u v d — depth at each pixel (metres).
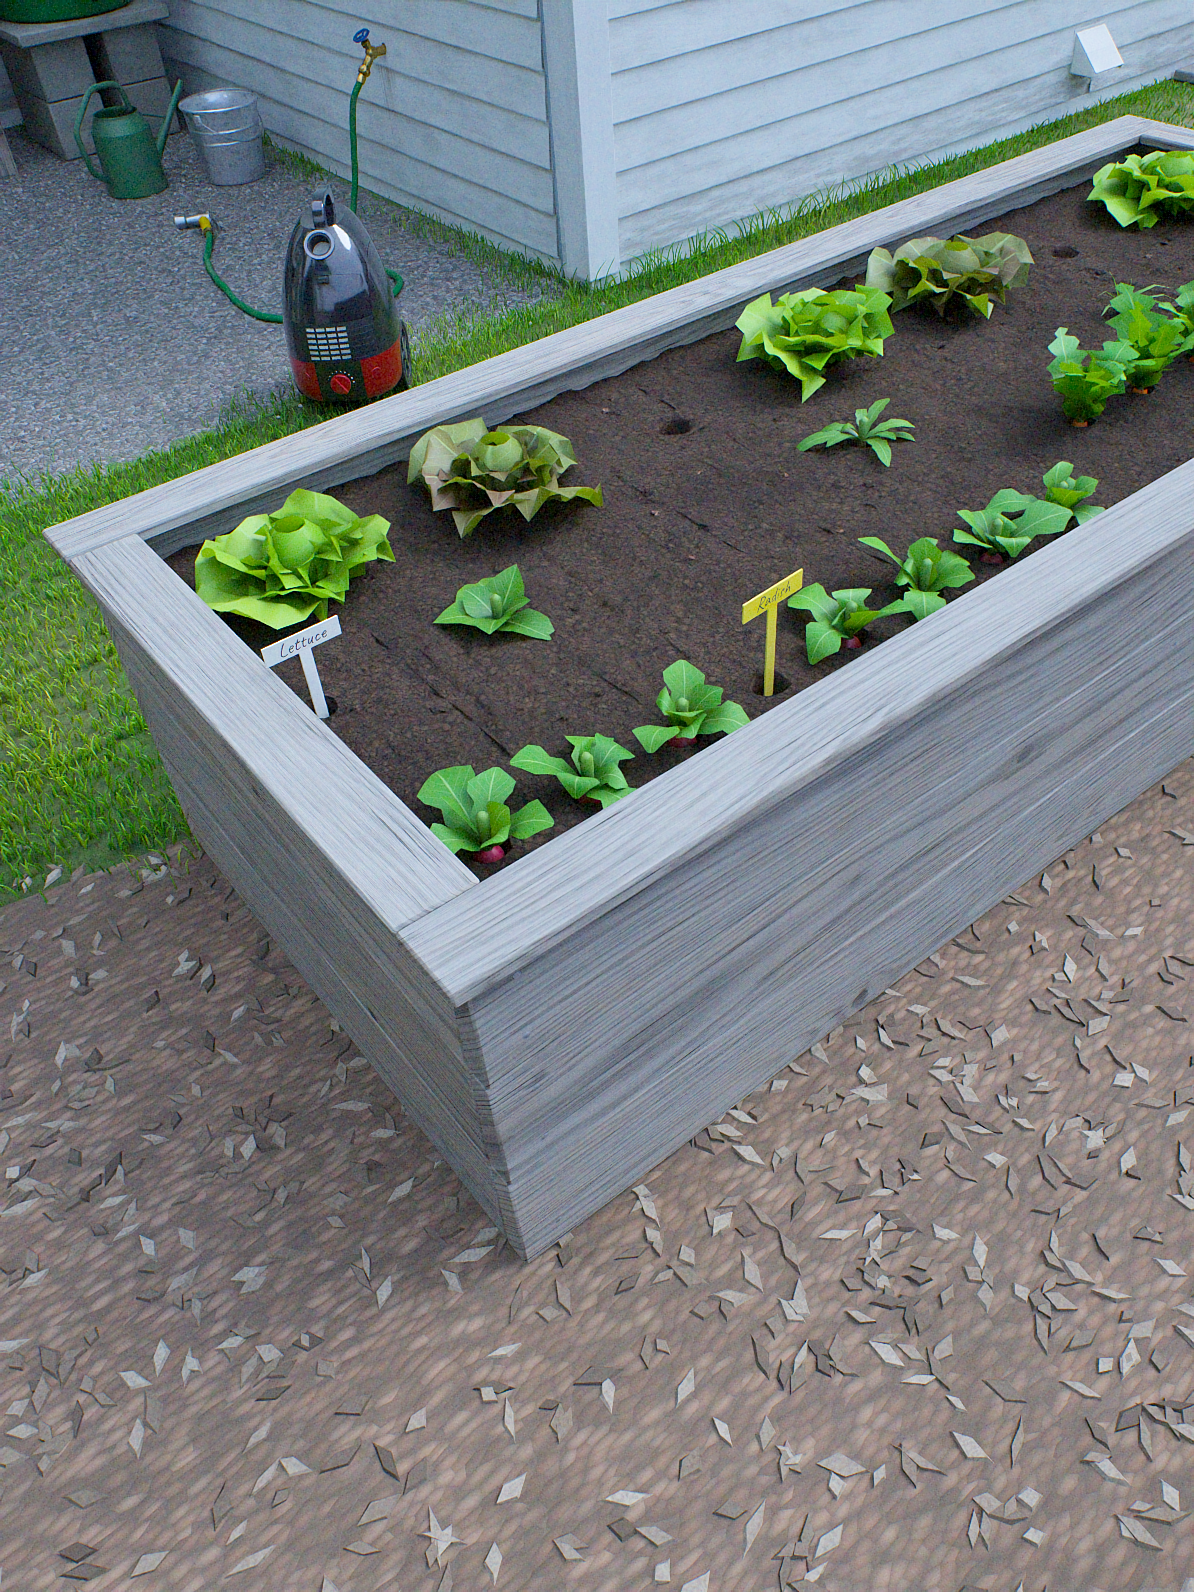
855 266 2.142
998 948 1.693
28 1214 1.485
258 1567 1.202
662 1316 1.356
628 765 1.278
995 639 1.291
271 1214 1.468
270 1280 1.410
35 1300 1.408
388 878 1.094
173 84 4.921
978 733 1.411
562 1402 1.297
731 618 1.456
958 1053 1.577
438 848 1.117
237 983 1.722
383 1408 1.302
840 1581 1.167
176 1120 1.563
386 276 2.858
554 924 1.044
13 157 4.561
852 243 2.087
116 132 4.017
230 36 4.347
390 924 1.056
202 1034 1.662
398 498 1.688
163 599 1.430
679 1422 1.276
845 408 1.813
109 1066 1.626
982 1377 1.292
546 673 1.397
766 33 3.283
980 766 1.461
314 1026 1.662
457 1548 1.204
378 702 1.374
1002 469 1.655
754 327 1.901
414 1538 1.212
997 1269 1.373
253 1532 1.224
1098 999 1.622
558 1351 1.335
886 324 1.855
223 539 1.563
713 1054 1.416
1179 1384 1.276
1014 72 3.946
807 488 1.654
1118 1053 1.559
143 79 4.503
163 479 2.759
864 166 3.750
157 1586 1.195
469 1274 1.402
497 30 3.165
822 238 2.110
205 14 4.428
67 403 3.064
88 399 3.073
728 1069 1.463
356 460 1.719
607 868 1.087
